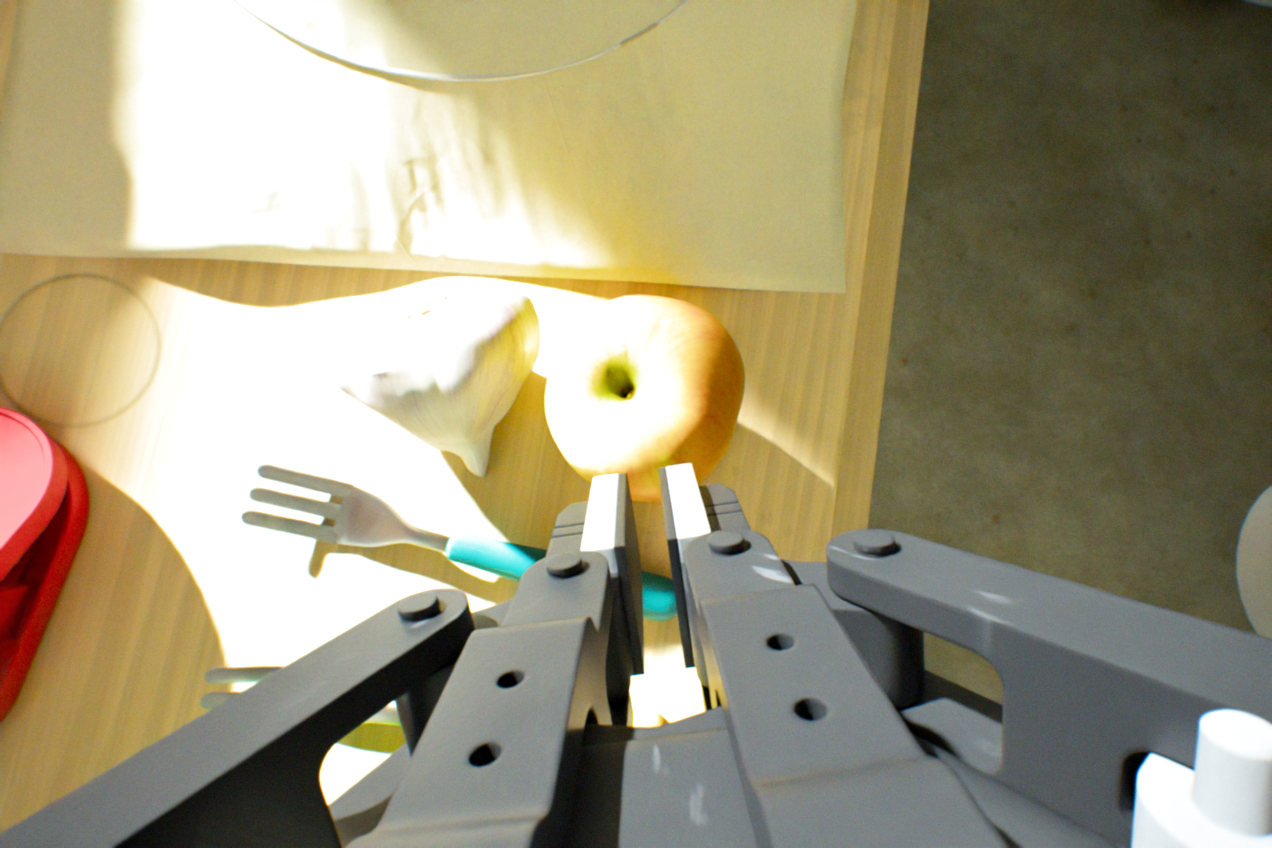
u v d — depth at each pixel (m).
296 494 0.248
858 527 0.294
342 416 0.253
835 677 0.053
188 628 0.240
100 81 0.252
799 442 0.268
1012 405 1.065
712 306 0.271
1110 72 1.145
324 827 0.067
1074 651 0.059
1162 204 1.128
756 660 0.056
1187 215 1.130
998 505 1.045
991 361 1.069
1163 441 1.083
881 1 0.292
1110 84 1.143
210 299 0.252
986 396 1.062
